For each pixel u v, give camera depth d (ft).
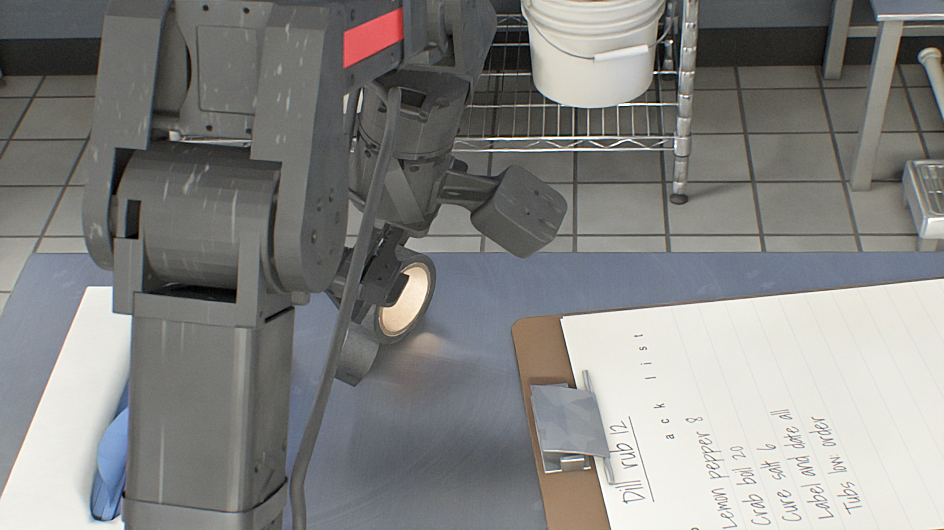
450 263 3.250
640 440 2.766
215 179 1.623
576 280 3.177
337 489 2.734
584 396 2.841
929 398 2.809
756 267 3.176
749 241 7.489
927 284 3.073
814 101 8.483
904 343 2.935
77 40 9.007
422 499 2.702
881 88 7.234
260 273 1.615
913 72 8.665
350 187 2.711
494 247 7.576
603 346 2.981
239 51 1.673
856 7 8.457
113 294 1.655
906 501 2.609
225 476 1.685
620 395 2.865
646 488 2.670
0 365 3.069
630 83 7.613
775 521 2.591
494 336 3.048
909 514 2.585
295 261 1.611
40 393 2.993
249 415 1.674
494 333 3.056
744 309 3.045
